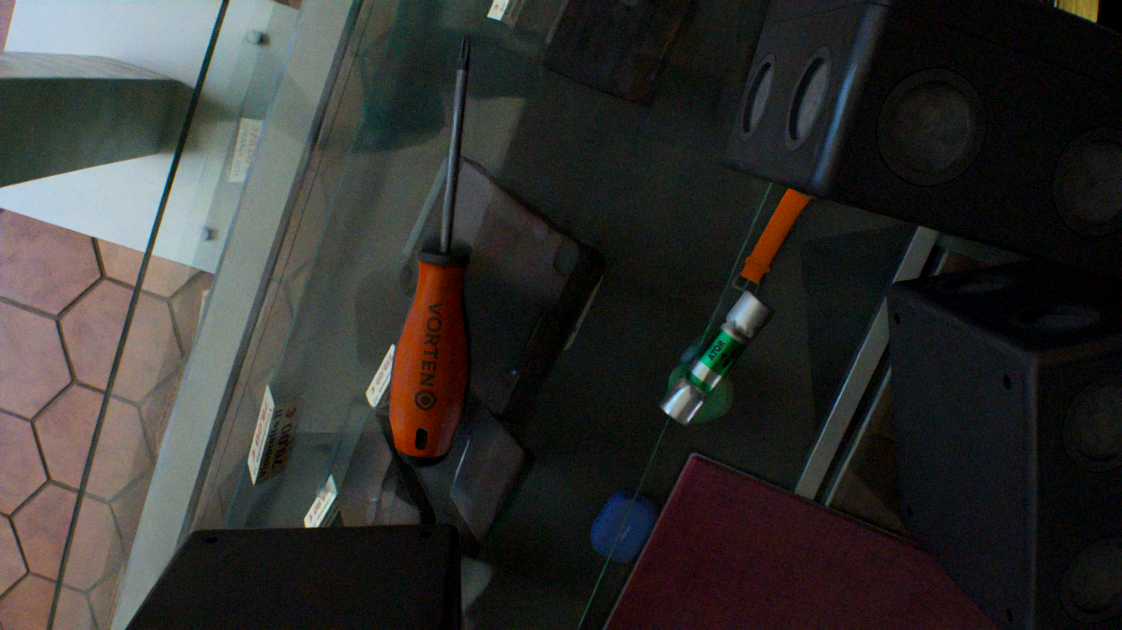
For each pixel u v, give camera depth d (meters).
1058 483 0.259
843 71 0.231
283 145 0.327
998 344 0.266
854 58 0.229
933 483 0.328
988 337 0.272
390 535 0.341
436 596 0.300
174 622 0.282
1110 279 0.247
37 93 0.816
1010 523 0.274
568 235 0.403
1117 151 0.240
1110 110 0.235
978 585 0.302
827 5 0.254
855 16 0.231
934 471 0.325
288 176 0.330
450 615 0.292
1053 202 0.239
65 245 1.240
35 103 0.819
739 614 0.367
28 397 1.284
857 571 0.367
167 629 0.278
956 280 0.333
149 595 0.297
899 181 0.235
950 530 0.319
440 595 0.301
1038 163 0.236
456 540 0.341
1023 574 0.269
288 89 0.323
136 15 1.167
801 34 0.271
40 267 1.243
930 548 0.339
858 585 0.368
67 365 1.278
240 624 0.282
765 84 0.305
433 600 0.298
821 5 0.259
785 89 0.274
